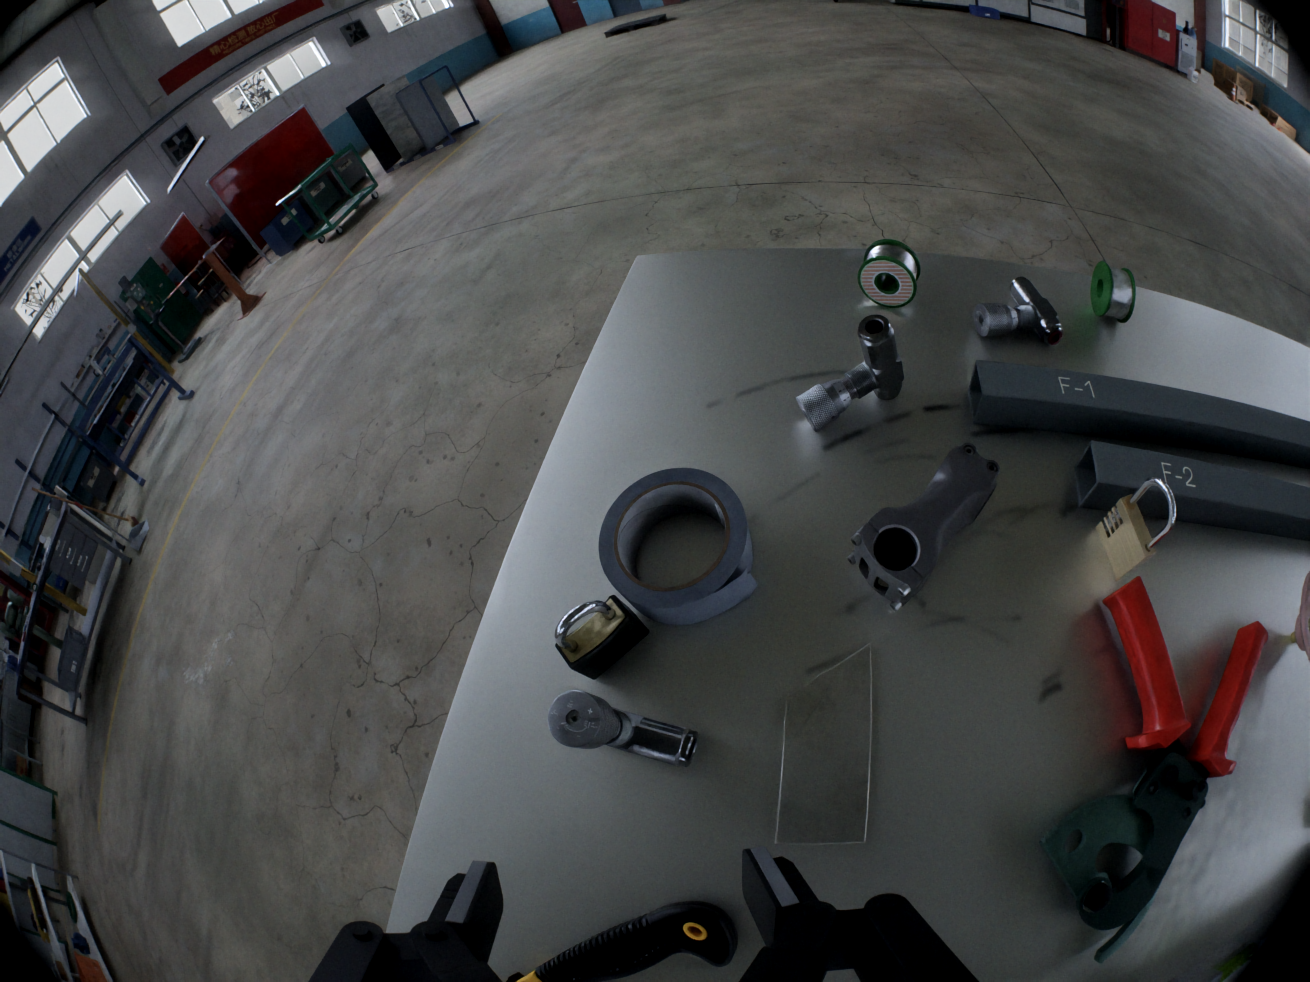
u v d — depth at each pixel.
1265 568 0.174
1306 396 0.183
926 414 0.389
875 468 0.380
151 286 5.316
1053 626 0.265
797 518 0.380
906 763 0.260
